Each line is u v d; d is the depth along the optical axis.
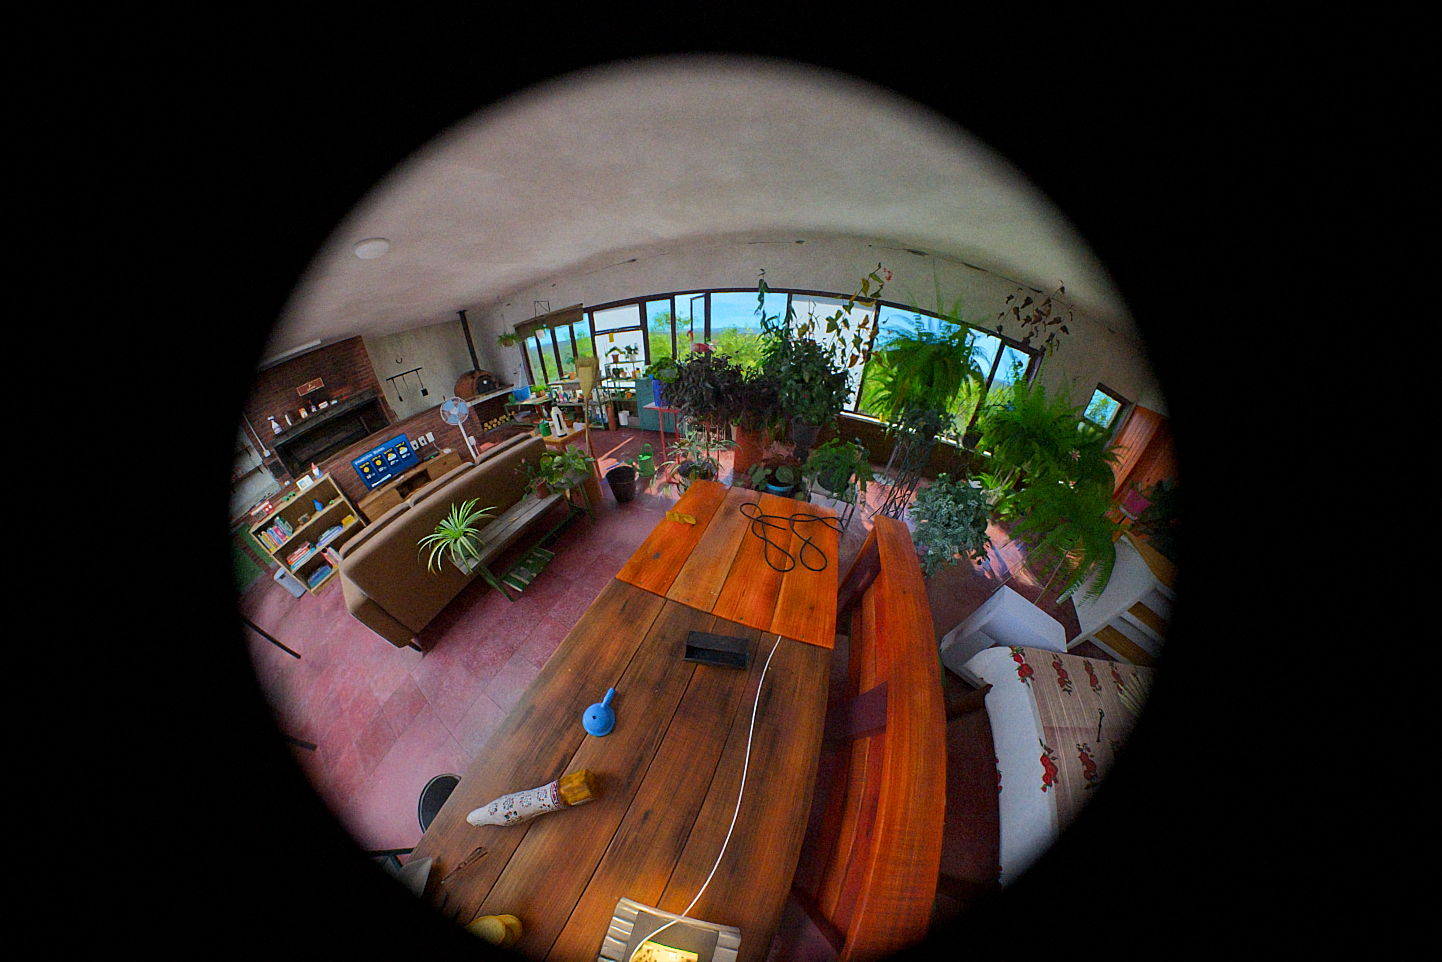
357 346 1.845
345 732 0.556
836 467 1.694
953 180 0.504
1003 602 0.790
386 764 0.553
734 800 0.348
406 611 0.993
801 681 0.536
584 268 2.731
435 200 0.556
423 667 1.027
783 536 0.929
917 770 0.258
